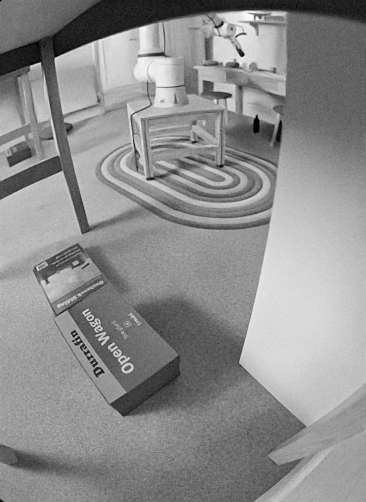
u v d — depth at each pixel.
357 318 0.322
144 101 1.544
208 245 1.064
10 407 0.576
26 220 1.271
